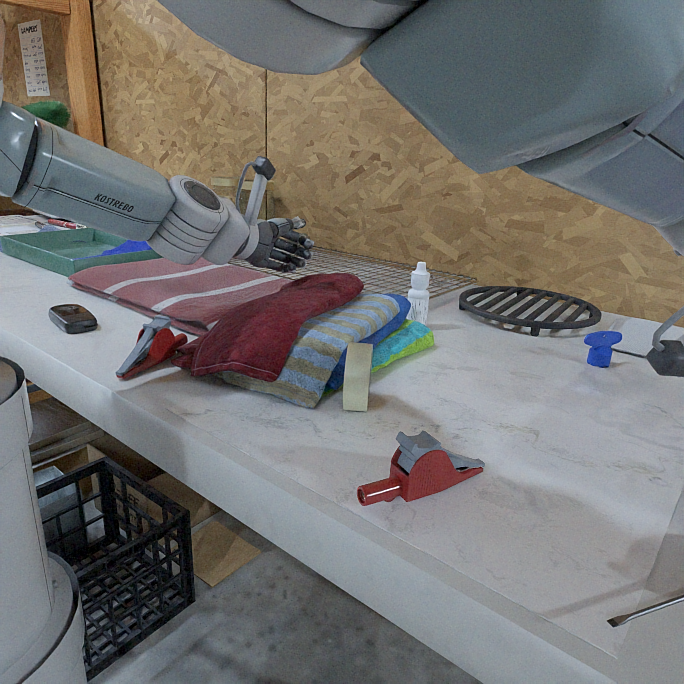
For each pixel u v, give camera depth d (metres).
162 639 1.082
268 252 0.595
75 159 0.384
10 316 0.628
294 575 1.257
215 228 0.473
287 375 0.448
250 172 1.164
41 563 0.309
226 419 0.419
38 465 1.623
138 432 0.435
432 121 0.128
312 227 1.090
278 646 1.079
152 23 1.249
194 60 1.190
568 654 0.237
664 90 0.107
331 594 1.209
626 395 0.497
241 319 0.494
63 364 0.508
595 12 0.095
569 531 0.313
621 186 0.154
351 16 0.100
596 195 0.156
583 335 0.657
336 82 0.970
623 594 0.270
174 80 1.248
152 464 1.564
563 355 0.589
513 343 0.618
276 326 0.474
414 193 0.925
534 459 0.385
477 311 0.678
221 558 1.290
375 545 0.297
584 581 0.277
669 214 0.181
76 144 0.398
